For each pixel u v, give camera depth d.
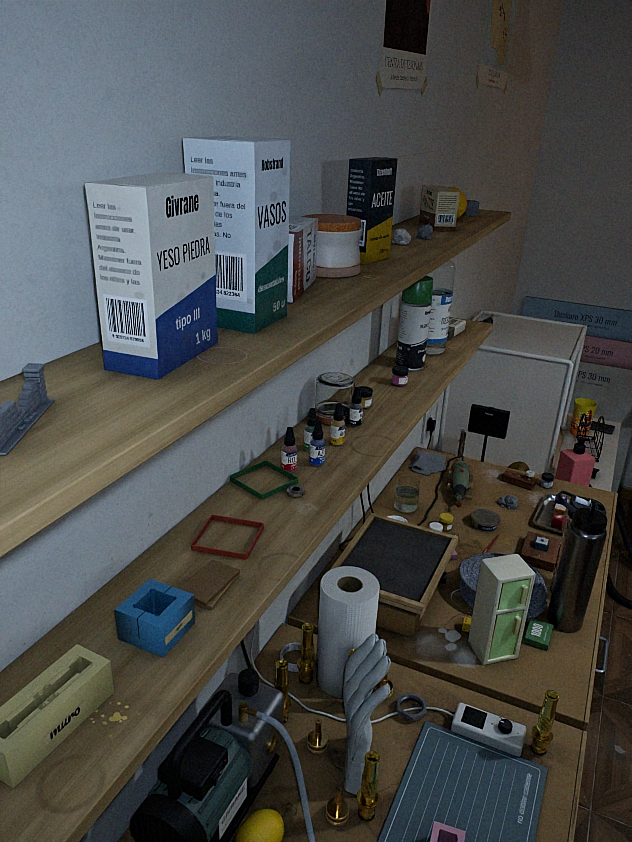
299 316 0.837
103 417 0.555
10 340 0.623
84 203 0.669
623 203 3.095
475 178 2.136
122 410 0.569
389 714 1.206
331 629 1.181
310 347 0.774
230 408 1.025
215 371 0.658
